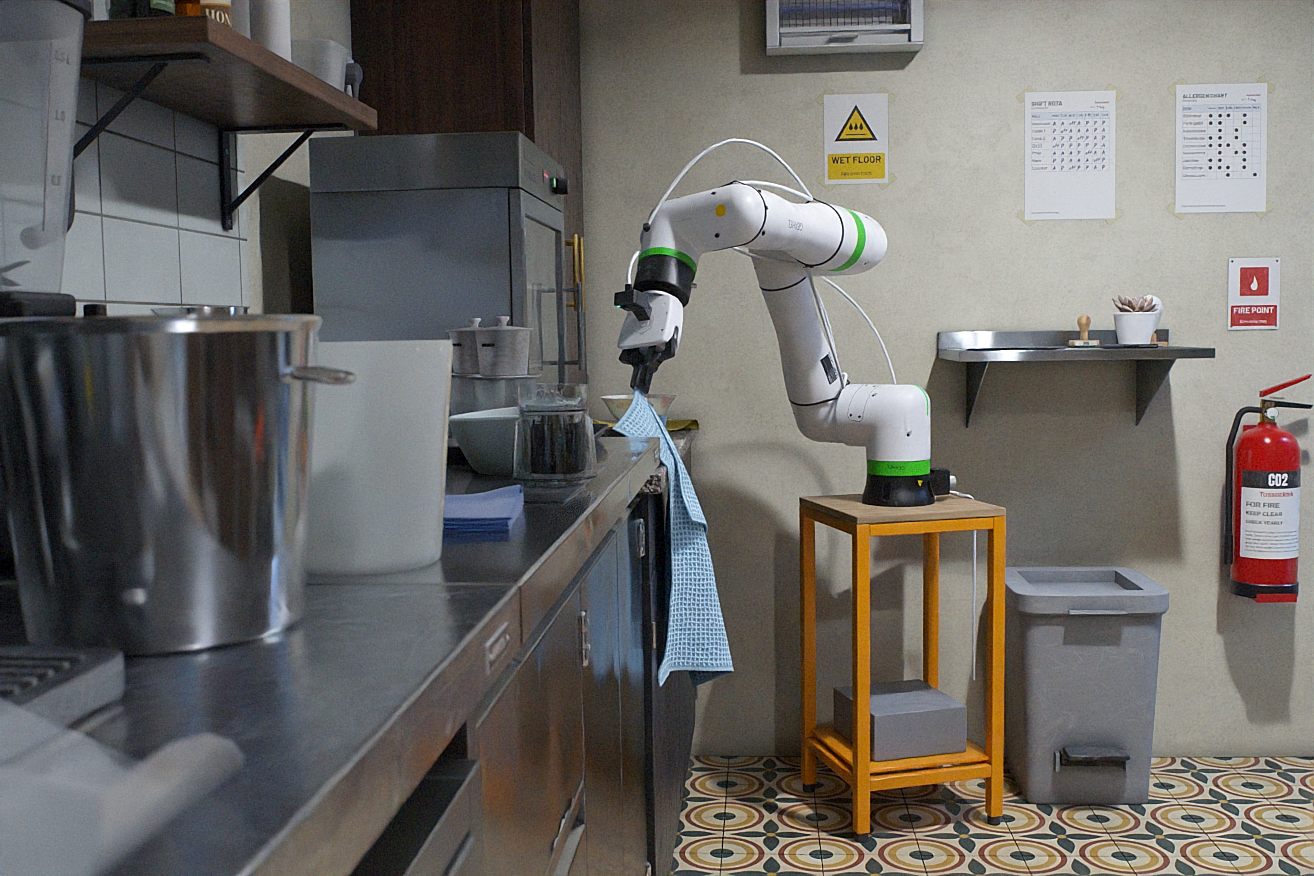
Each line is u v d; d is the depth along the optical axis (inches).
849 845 102.96
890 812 109.85
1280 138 116.51
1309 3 115.29
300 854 16.10
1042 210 118.66
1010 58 117.75
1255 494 113.47
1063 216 118.56
